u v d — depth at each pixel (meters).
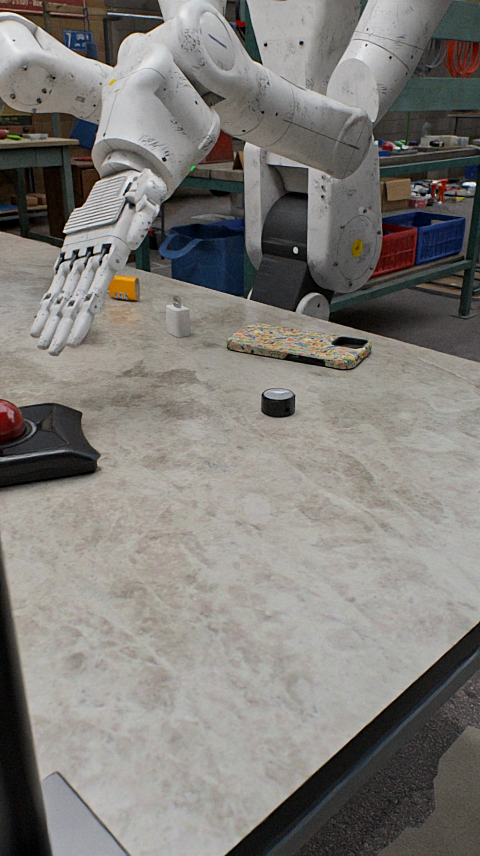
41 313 0.618
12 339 0.844
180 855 0.277
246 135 0.808
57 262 0.640
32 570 0.440
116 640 0.384
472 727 1.267
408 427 0.628
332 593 0.421
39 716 0.338
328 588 0.425
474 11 2.887
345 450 0.587
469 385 0.717
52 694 0.350
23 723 0.226
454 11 2.792
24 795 0.235
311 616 0.402
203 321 0.912
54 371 0.749
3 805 0.233
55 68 0.913
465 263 3.388
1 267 1.182
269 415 0.647
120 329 0.880
